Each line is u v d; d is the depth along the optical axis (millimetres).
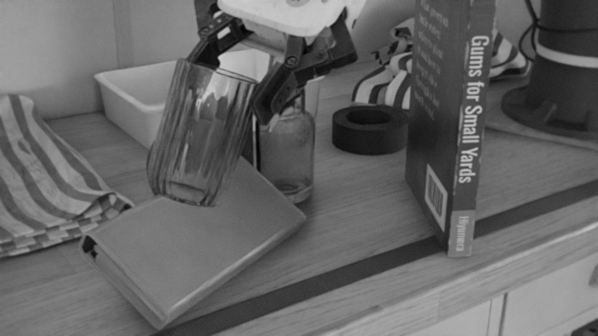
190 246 613
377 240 702
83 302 607
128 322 582
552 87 952
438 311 637
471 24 589
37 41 964
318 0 574
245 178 701
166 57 1073
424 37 723
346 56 562
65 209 721
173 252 601
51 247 689
